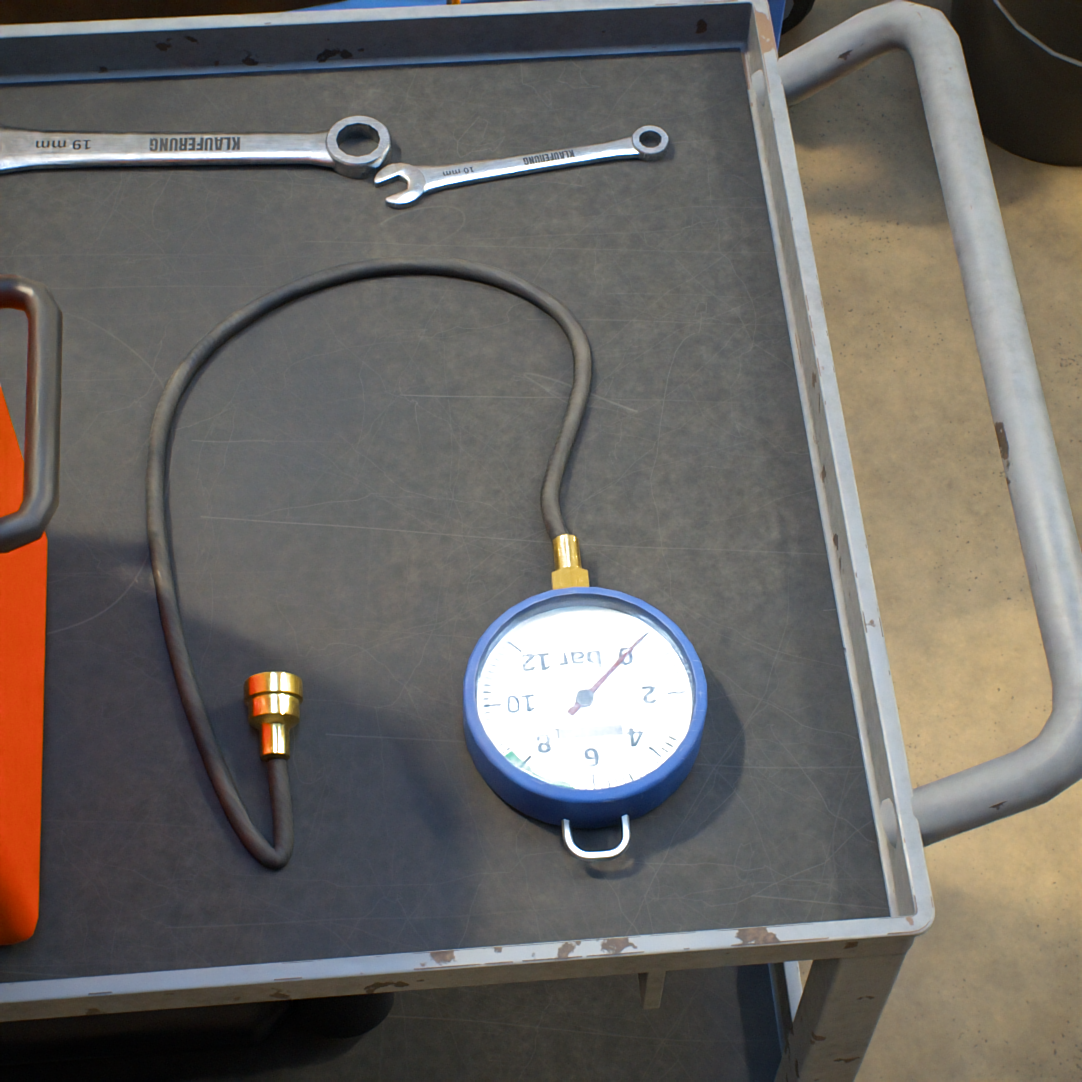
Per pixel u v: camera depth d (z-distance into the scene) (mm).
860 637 1014
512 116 1185
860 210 2293
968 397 2182
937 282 2250
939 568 2085
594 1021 1296
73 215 1144
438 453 1079
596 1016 1297
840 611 1043
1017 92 2252
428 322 1117
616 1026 1295
